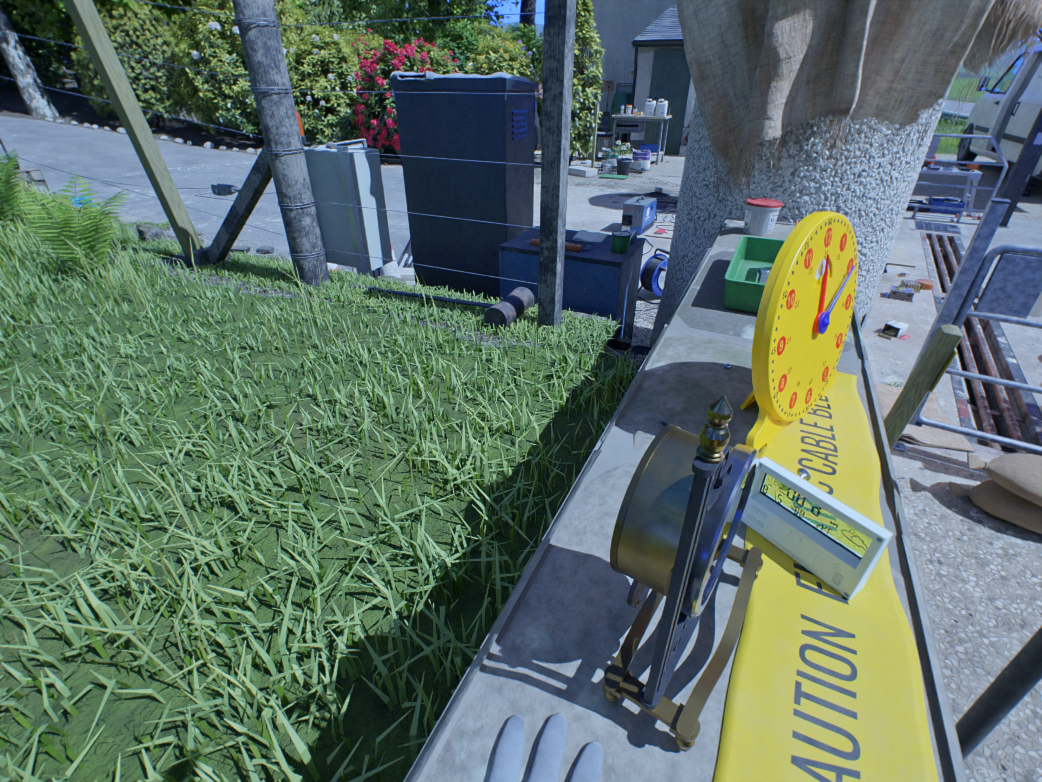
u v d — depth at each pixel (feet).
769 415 2.357
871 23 5.131
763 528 1.928
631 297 8.056
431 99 7.715
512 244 7.694
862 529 1.641
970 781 3.906
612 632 1.608
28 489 3.857
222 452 4.292
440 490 3.924
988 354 10.104
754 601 1.700
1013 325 11.302
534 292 7.757
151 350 5.961
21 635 2.815
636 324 11.283
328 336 6.405
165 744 2.365
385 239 9.399
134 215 20.072
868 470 2.278
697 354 3.254
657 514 1.186
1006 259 6.024
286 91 6.632
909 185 6.458
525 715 1.397
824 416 2.646
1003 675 2.474
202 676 2.646
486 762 1.301
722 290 4.270
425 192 8.520
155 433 4.501
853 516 1.670
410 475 4.073
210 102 36.329
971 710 2.649
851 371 3.108
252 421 4.701
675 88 35.719
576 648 1.563
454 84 7.437
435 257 9.054
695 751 1.322
